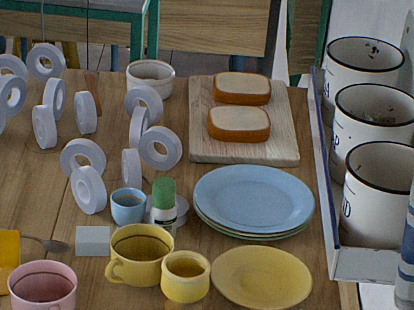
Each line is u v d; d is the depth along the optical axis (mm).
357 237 824
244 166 1460
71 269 1173
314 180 1501
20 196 1406
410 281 743
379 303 1083
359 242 825
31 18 3065
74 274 1166
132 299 1227
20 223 1349
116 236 1249
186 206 1380
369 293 1149
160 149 1548
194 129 1574
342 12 1567
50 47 1678
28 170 1467
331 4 1719
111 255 1228
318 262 1321
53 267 1189
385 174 863
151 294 1239
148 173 1484
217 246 1336
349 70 976
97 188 1337
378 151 849
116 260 1202
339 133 909
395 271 805
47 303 1117
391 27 1140
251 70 3836
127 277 1218
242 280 1266
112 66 3223
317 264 1317
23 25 3081
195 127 1580
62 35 3097
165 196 1279
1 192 1411
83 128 1552
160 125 1614
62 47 3610
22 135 1554
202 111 1628
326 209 867
